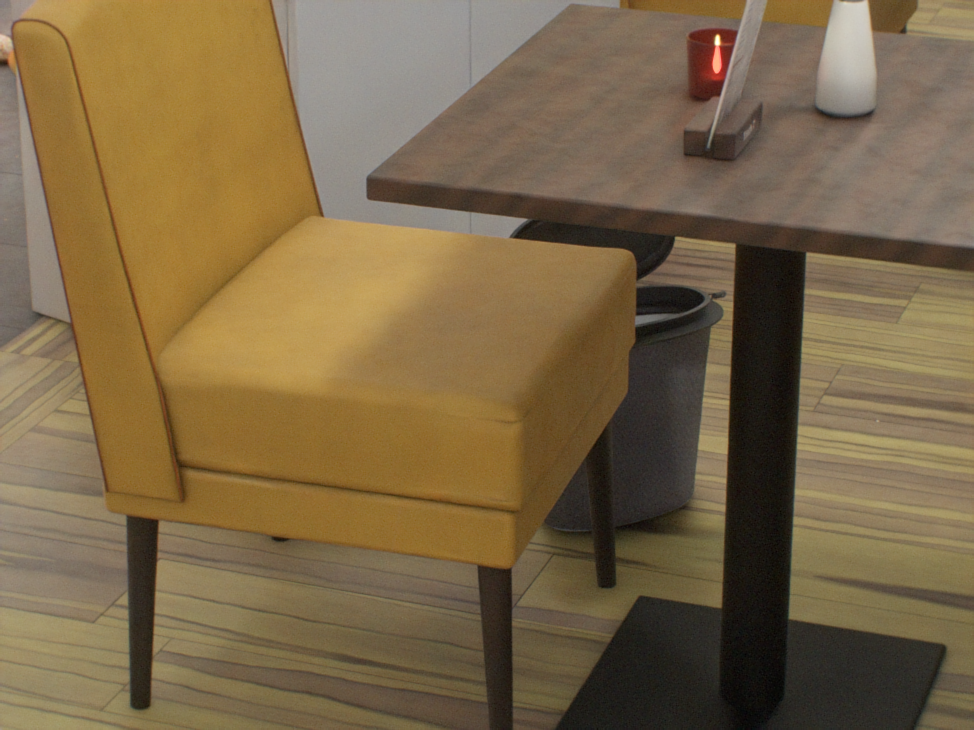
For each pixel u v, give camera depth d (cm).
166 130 323.1
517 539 306.5
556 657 342.7
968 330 441.1
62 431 405.5
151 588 325.5
